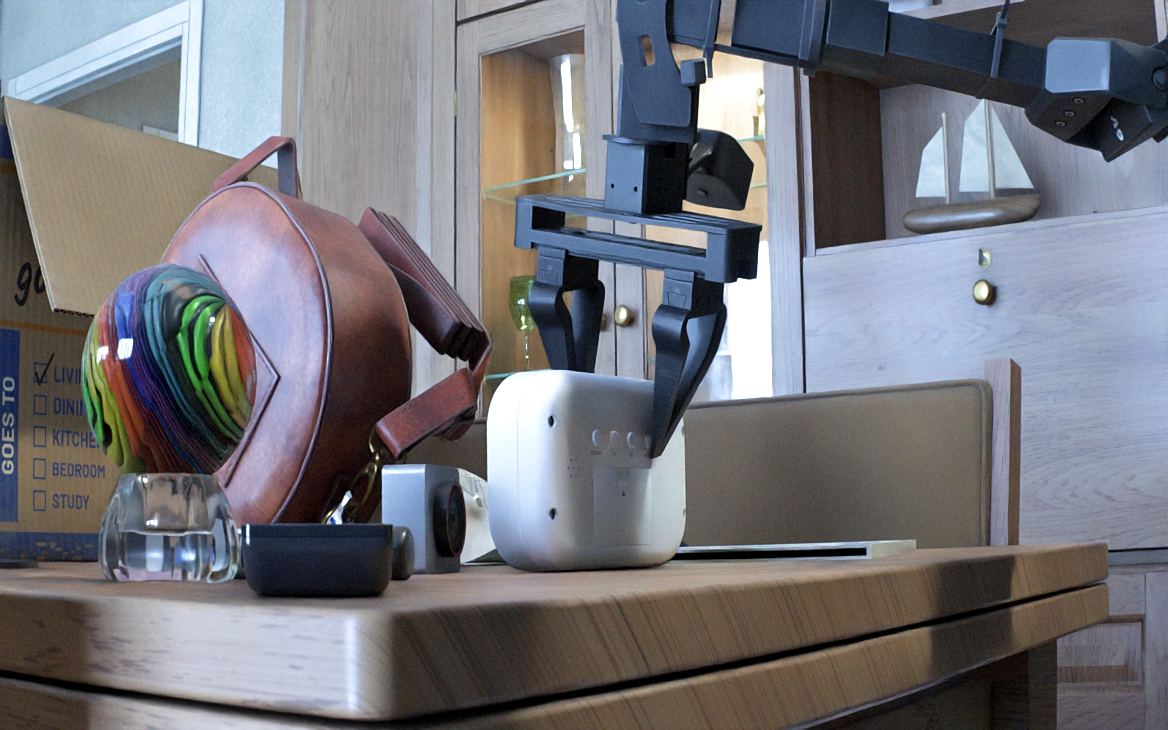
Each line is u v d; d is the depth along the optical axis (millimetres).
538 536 758
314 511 807
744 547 940
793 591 585
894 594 679
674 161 833
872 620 655
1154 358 2139
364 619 380
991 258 2309
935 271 2366
